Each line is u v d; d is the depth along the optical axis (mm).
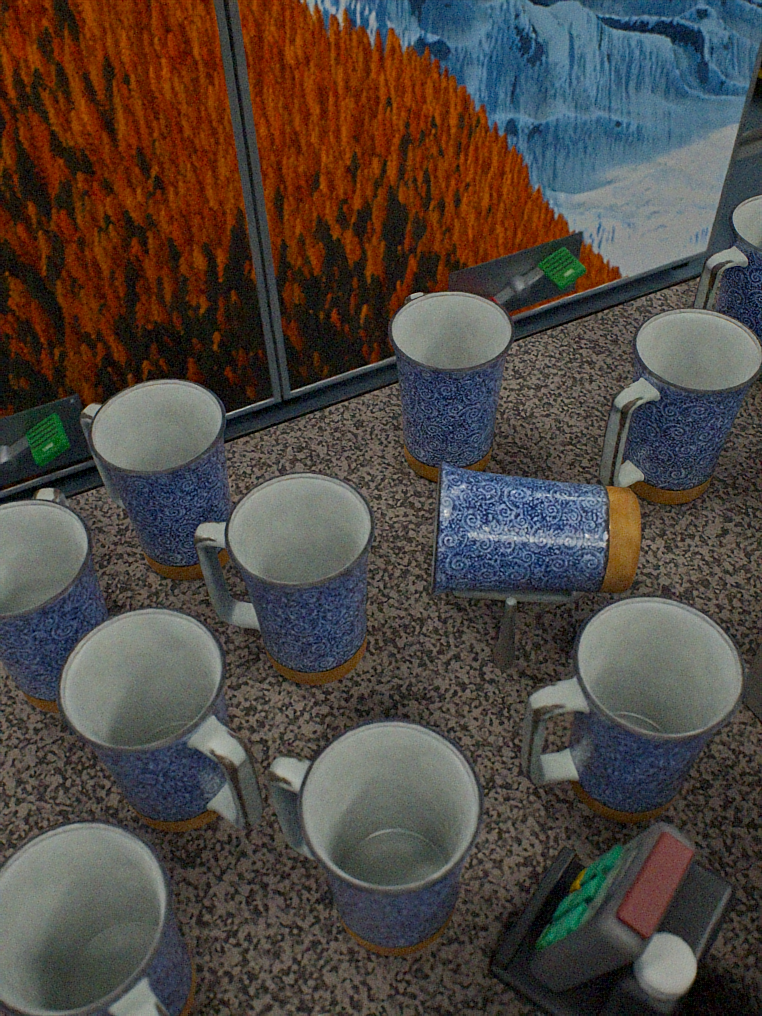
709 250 2173
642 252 2083
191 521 625
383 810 521
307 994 505
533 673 622
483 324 681
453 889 474
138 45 1341
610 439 652
